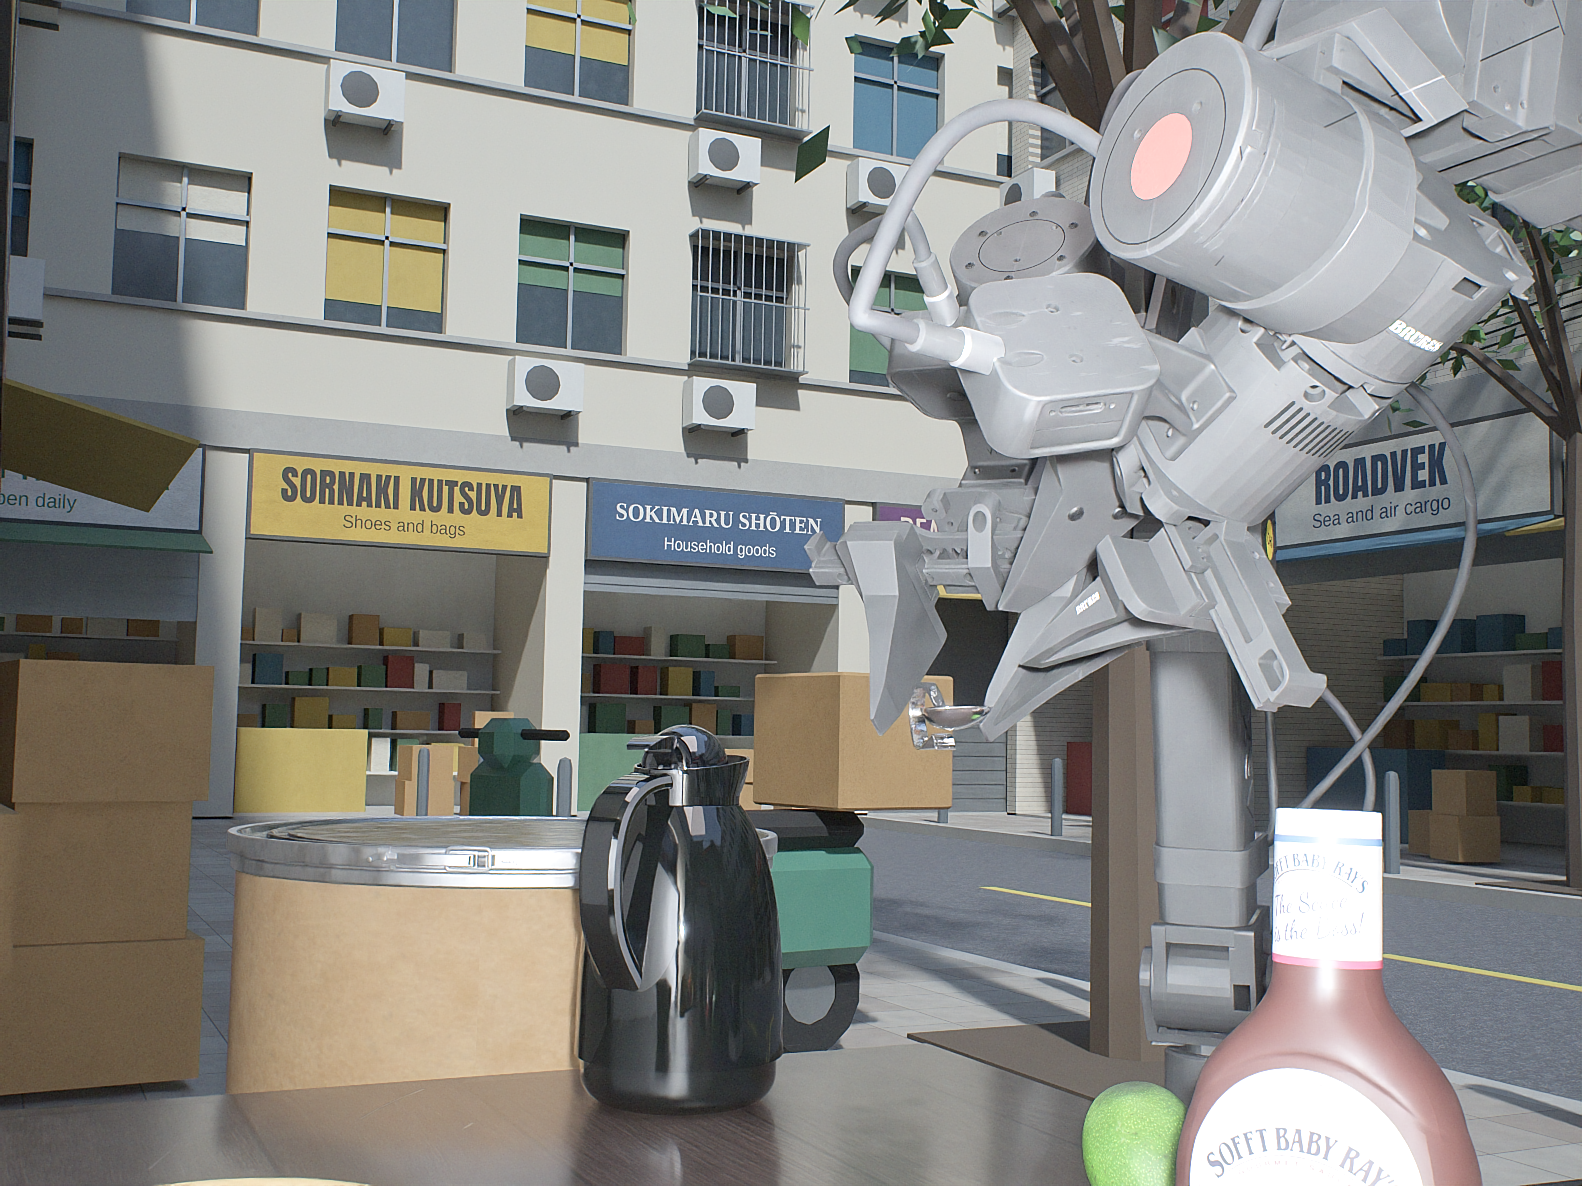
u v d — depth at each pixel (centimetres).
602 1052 115.0
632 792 114.2
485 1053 151.1
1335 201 43.1
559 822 199.8
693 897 114.9
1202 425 49.7
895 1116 116.3
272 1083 157.1
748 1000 115.6
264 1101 117.3
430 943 151.8
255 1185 71.5
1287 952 64.5
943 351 45.3
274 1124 110.7
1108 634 57.3
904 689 65.7
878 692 63.8
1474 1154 61.7
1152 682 98.3
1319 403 48.2
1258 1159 62.9
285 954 157.3
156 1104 115.8
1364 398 49.2
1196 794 97.6
